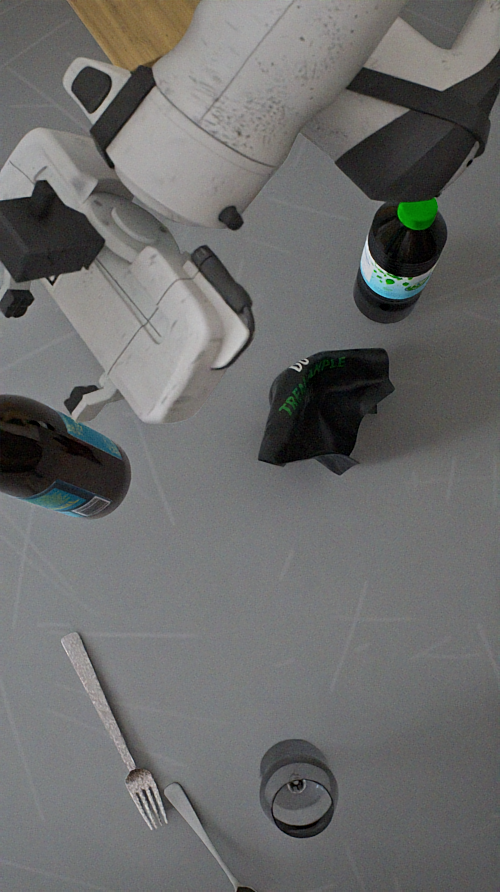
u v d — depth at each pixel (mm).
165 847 751
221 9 384
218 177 425
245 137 412
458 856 748
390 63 455
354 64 403
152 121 414
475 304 845
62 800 759
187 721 773
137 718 774
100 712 769
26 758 766
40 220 428
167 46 889
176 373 457
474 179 871
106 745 769
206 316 446
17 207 426
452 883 743
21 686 779
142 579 797
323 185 870
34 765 765
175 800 757
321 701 776
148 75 412
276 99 402
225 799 760
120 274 475
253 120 409
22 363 836
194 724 773
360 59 403
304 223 862
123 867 748
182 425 824
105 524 807
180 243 858
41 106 890
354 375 819
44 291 849
